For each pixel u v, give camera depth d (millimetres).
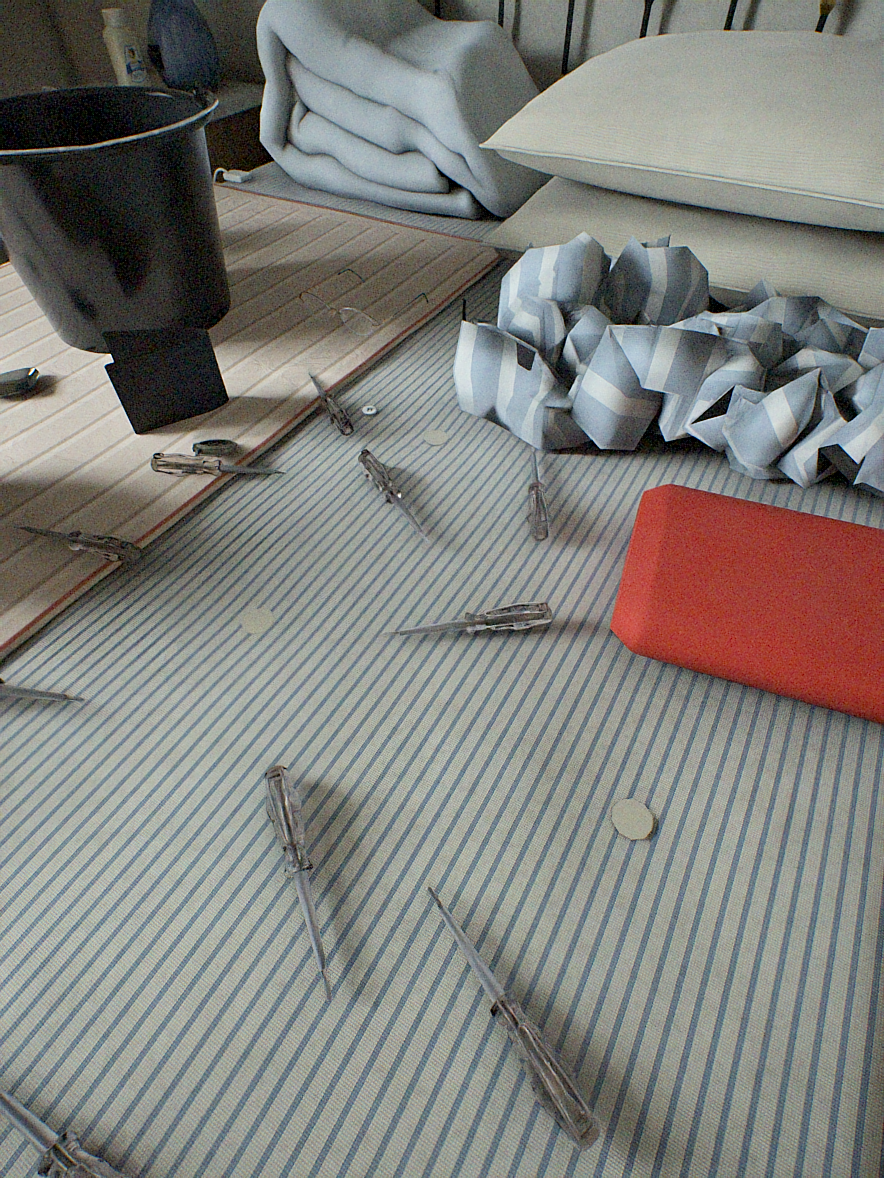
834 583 464
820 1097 313
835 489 616
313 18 975
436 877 383
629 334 544
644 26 1005
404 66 990
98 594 537
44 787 424
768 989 344
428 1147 303
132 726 454
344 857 391
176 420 696
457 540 576
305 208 1137
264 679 480
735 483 624
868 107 639
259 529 587
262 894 377
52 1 1590
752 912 369
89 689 473
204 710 462
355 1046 328
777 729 446
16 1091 318
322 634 509
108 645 501
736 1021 335
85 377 764
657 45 783
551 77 1144
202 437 678
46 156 607
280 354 795
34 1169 299
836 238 730
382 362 787
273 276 950
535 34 1113
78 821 409
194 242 758
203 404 701
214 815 410
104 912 373
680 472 637
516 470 641
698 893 378
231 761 435
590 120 743
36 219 662
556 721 452
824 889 376
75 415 710
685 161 707
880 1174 295
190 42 1293
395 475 637
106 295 736
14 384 751
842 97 652
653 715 454
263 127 1142
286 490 625
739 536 498
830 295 736
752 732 444
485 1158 300
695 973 349
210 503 614
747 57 722
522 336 660
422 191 1081
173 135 658
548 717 454
